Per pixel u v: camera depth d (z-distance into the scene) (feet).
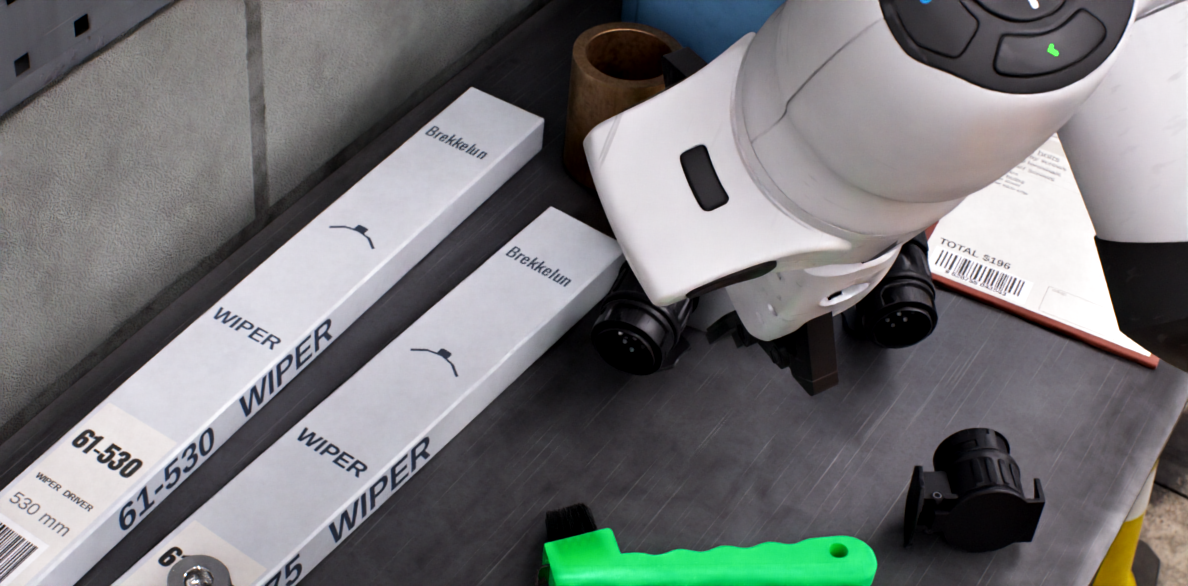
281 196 3.459
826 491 3.051
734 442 3.118
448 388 3.043
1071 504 3.071
